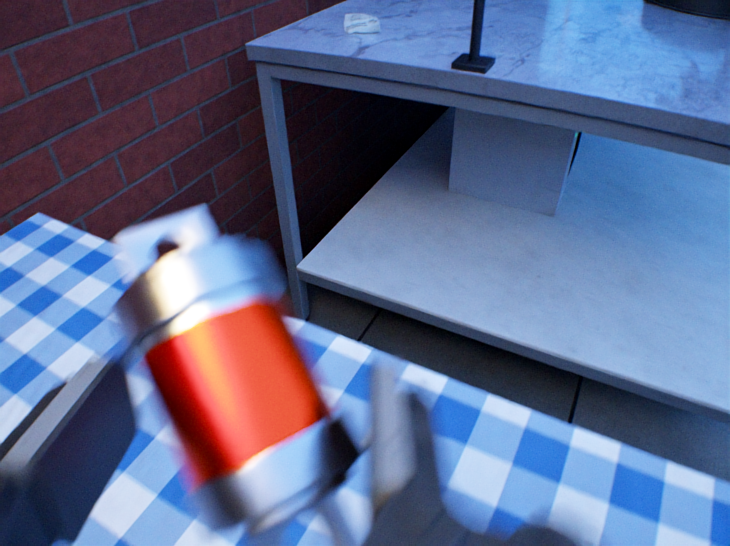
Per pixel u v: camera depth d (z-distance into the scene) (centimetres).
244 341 10.1
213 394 9.6
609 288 123.5
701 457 111.0
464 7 116.3
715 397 97.4
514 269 130.0
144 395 44.7
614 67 82.9
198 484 9.7
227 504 9.1
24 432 9.1
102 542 34.6
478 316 117.6
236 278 10.4
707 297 119.8
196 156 108.5
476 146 145.9
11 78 68.7
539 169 140.7
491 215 149.0
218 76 106.8
